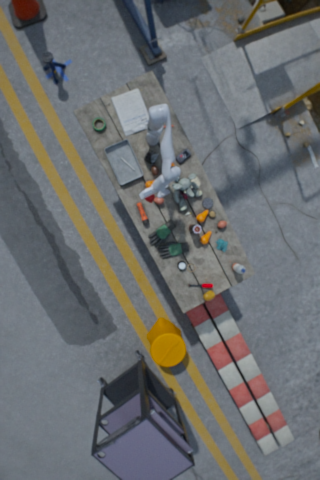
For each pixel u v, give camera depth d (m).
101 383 2.932
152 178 2.127
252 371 3.049
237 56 2.840
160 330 2.805
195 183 2.104
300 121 3.012
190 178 1.982
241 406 3.077
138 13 2.589
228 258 2.244
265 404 3.109
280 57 2.881
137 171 2.106
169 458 2.077
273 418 3.141
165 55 2.782
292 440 3.207
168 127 1.411
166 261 2.193
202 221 2.137
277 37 2.858
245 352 3.018
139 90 2.056
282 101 2.926
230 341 2.988
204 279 2.238
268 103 2.912
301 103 3.012
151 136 1.902
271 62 2.876
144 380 2.530
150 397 2.417
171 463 2.084
